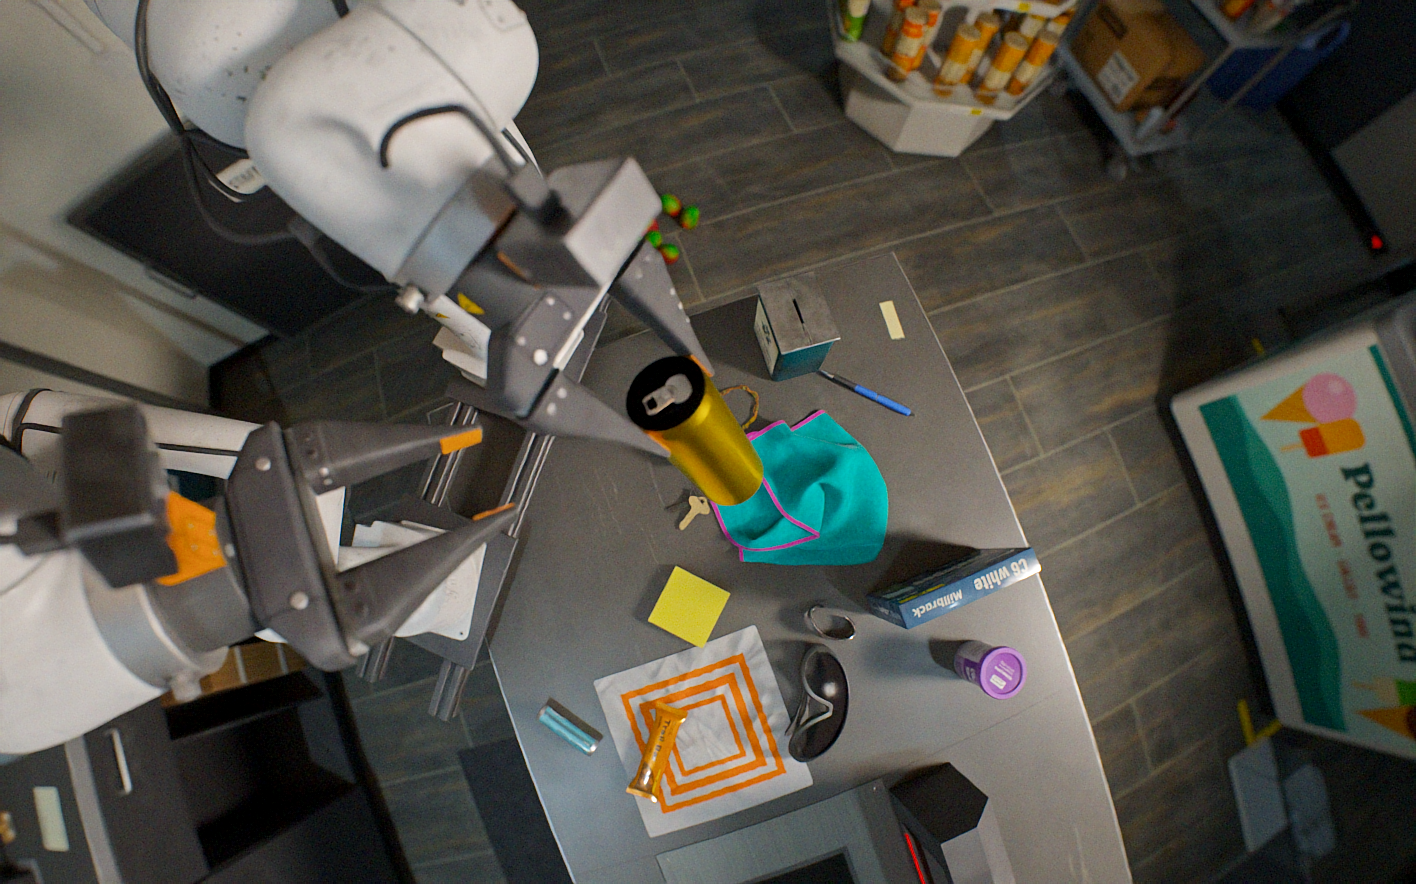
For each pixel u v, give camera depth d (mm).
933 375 665
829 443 621
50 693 111
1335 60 1466
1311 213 1732
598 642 613
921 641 601
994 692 514
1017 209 1735
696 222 1700
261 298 1340
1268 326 1625
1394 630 861
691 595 609
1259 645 1310
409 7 137
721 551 630
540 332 221
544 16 2006
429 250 178
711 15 1967
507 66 166
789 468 635
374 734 1447
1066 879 530
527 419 233
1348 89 1472
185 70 141
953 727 579
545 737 592
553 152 1833
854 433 653
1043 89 1858
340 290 1496
